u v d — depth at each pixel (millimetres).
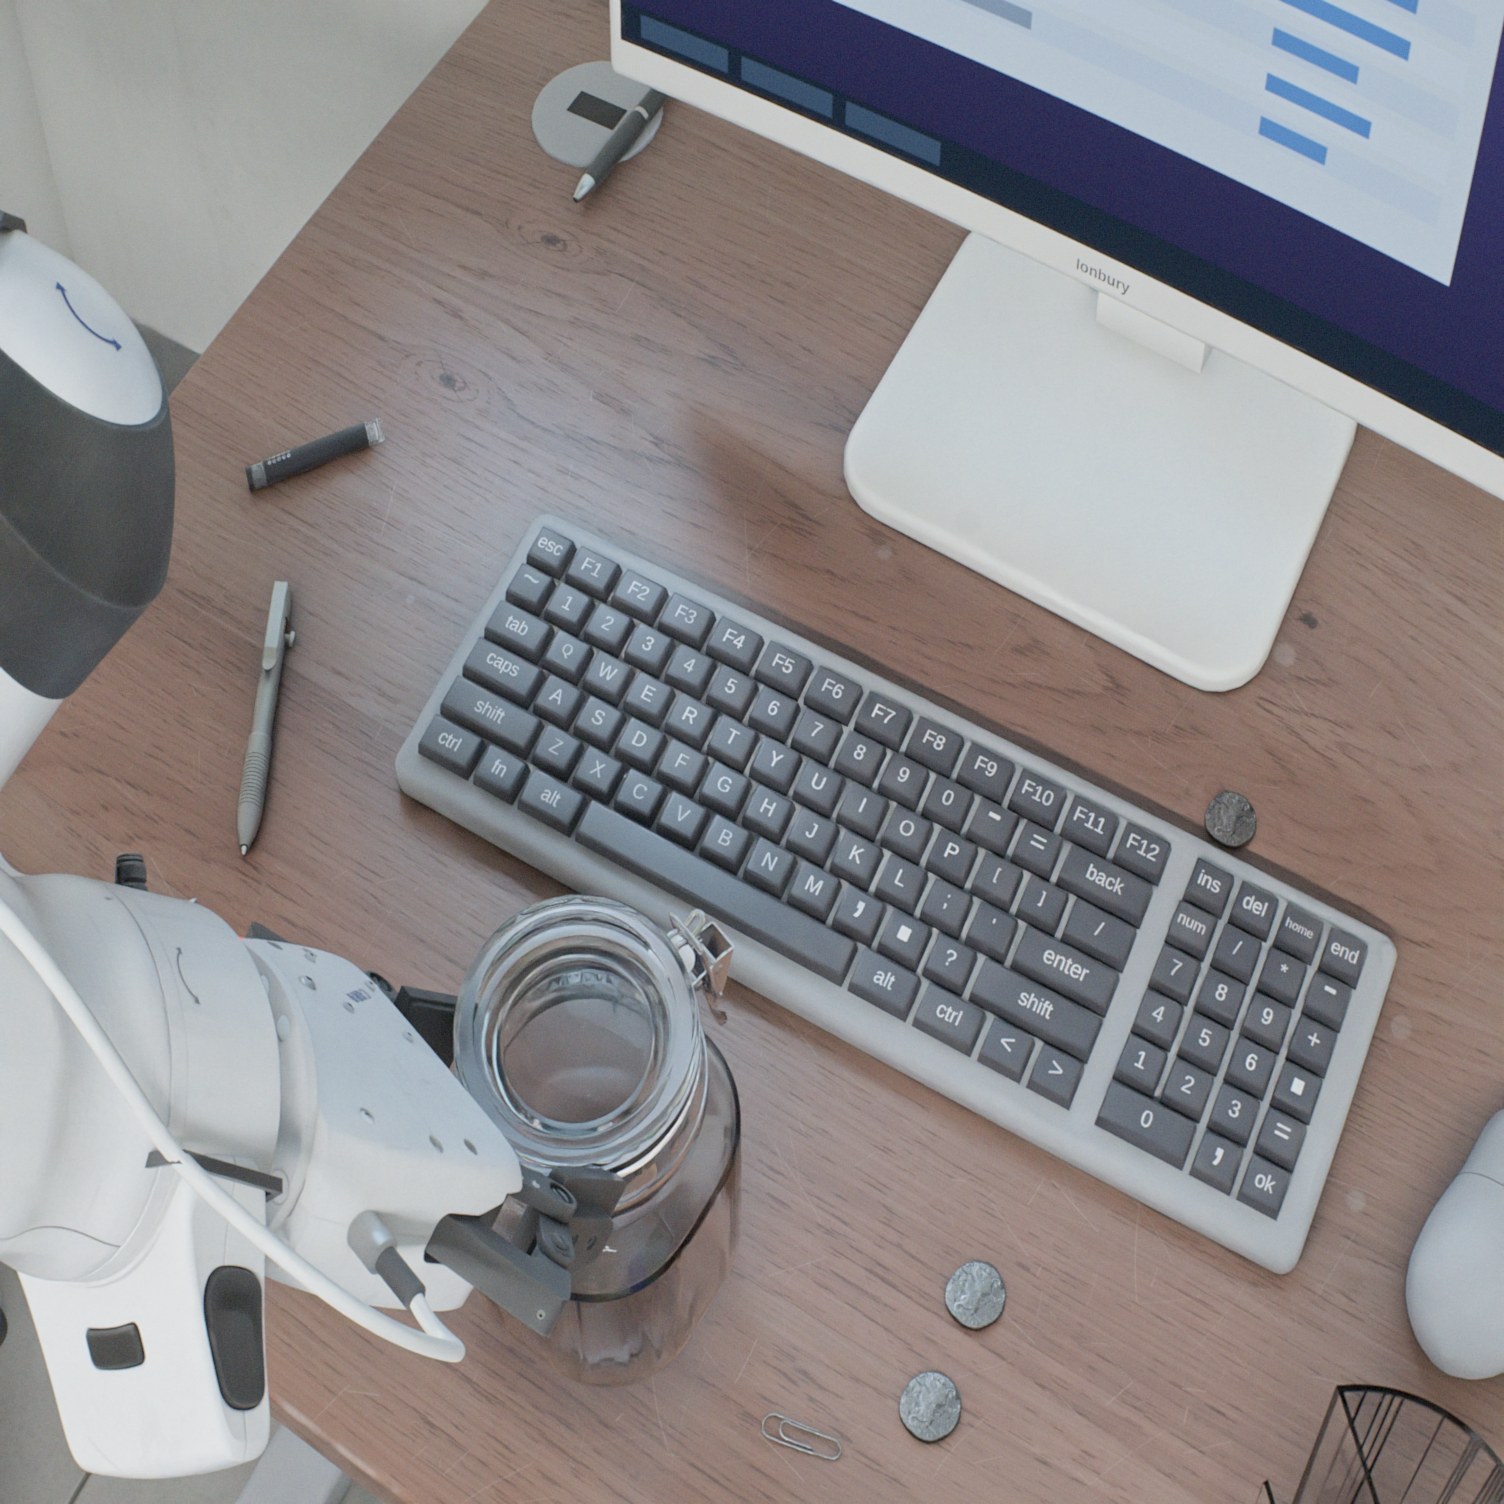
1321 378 930
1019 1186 881
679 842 949
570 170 1190
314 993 659
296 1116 600
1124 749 987
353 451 1086
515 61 1240
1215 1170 858
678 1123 747
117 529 508
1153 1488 813
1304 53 842
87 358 503
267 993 632
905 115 976
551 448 1086
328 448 1080
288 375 1119
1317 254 894
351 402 1107
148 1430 558
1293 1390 830
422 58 1413
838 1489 819
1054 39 907
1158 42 879
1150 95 896
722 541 1053
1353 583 1032
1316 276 900
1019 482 1051
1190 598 1013
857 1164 888
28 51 1663
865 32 961
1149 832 934
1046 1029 893
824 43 977
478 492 1074
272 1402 844
